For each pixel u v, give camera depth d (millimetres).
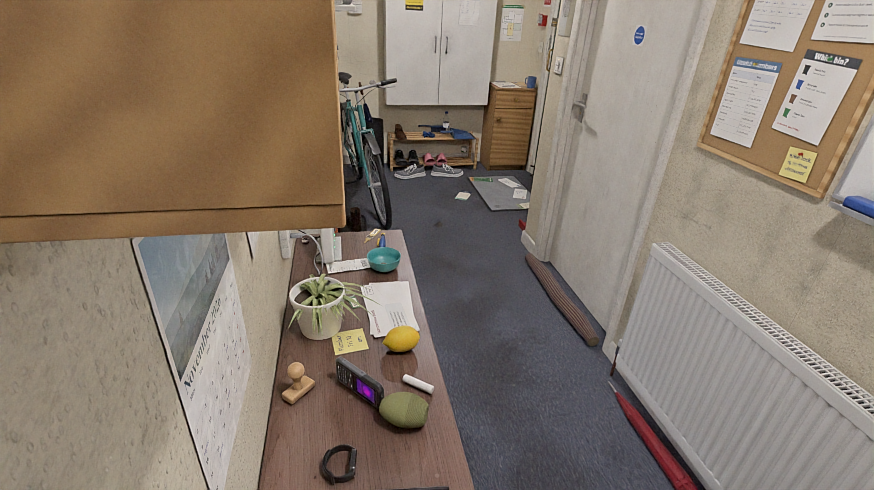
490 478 1631
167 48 157
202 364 506
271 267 1001
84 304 294
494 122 4269
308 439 820
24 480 233
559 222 2826
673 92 1797
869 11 1048
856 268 1119
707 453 1506
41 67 153
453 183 4185
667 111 1836
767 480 1285
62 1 145
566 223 2736
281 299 1118
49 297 260
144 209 182
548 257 2992
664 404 1706
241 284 718
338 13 3886
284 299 1168
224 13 155
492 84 4284
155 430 386
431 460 794
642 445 1783
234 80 166
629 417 1869
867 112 1076
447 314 2460
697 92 1585
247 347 726
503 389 2006
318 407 884
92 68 155
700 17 1536
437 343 2251
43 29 148
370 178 3441
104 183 174
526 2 4133
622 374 2103
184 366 452
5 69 151
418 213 3578
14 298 233
